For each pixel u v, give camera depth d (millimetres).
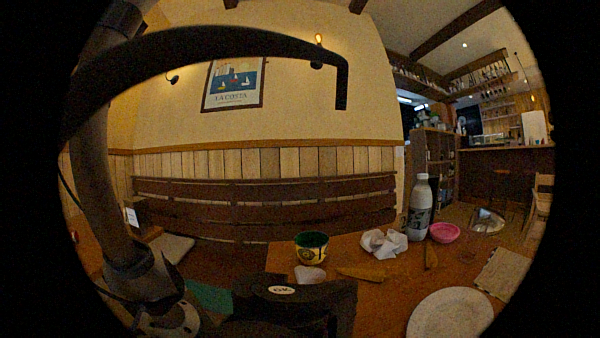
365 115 982
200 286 409
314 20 944
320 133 931
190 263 488
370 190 926
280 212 824
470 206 1389
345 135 956
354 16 1012
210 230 732
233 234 754
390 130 1014
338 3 968
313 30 940
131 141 651
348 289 77
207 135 822
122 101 457
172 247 520
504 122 1151
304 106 918
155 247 440
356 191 911
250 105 846
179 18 680
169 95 760
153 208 661
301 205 849
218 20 809
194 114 805
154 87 721
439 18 659
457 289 79
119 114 453
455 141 1810
